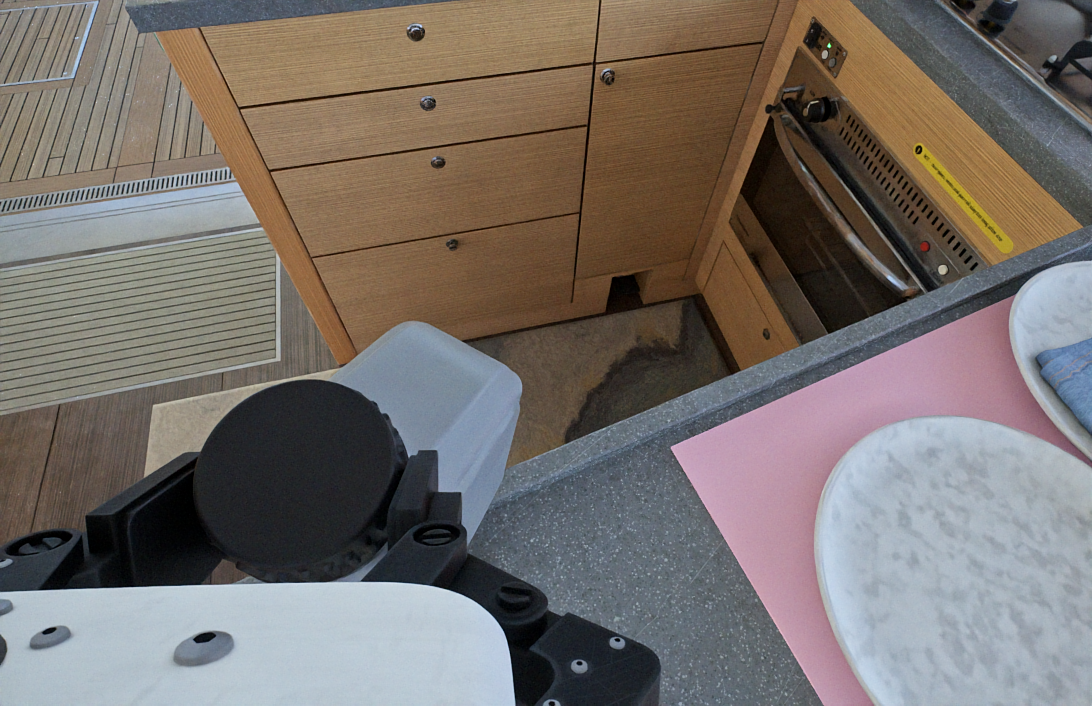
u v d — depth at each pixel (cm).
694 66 105.4
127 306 163.1
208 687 5.9
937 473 43.0
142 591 7.9
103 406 146.1
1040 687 35.5
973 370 49.1
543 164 115.3
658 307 167.0
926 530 40.6
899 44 80.1
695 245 150.5
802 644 37.3
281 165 100.6
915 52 77.8
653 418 44.4
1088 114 68.7
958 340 50.8
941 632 37.1
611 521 41.5
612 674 8.6
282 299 165.9
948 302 51.5
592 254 142.7
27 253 172.2
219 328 159.9
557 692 8.2
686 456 44.2
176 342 157.0
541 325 163.3
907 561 39.4
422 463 14.3
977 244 75.8
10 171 191.7
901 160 85.1
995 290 54.3
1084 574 39.3
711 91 111.1
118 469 137.3
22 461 137.7
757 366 47.3
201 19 78.0
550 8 90.0
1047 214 66.4
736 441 45.0
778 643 37.5
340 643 6.8
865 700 35.7
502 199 120.2
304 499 13.1
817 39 96.8
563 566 39.8
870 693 33.8
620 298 169.3
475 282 140.1
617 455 44.3
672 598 38.8
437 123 101.6
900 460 43.3
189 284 168.0
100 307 162.7
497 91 99.5
